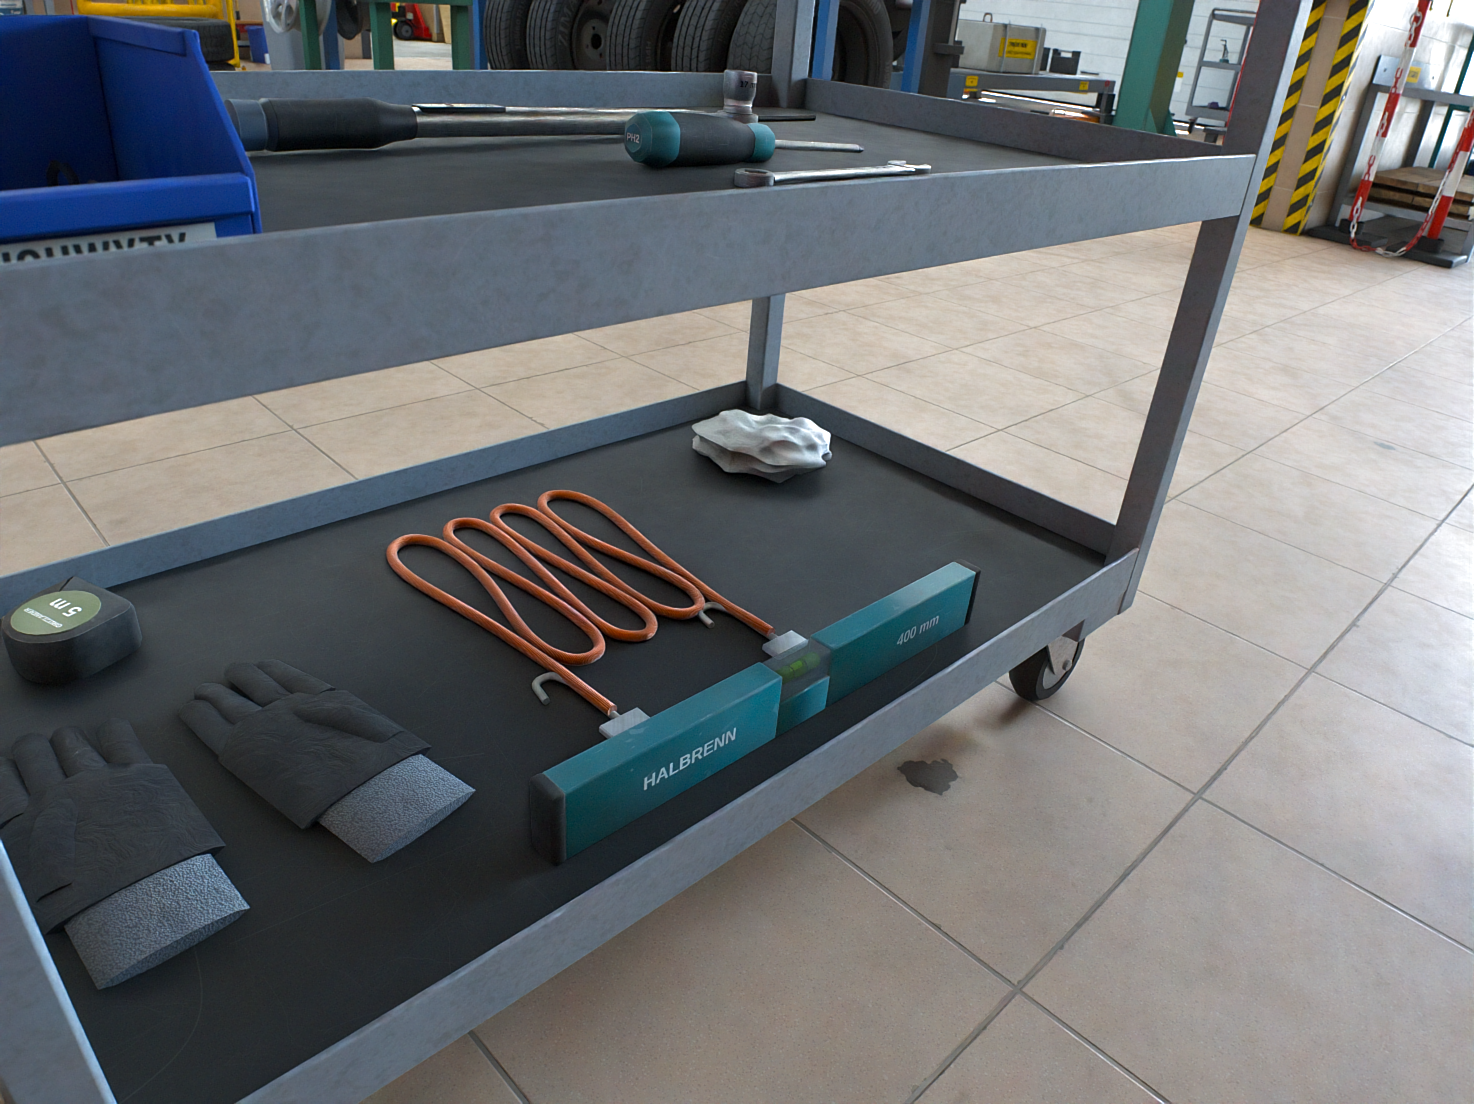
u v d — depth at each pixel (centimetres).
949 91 487.8
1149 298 255.3
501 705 65.8
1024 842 82.0
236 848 53.2
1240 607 118.8
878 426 107.0
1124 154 79.5
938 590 73.5
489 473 95.7
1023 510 96.8
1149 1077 63.8
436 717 64.2
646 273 35.5
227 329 26.2
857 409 166.7
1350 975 71.9
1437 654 112.8
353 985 46.6
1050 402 177.7
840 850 79.7
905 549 89.2
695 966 69.0
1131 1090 62.9
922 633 74.0
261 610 73.1
